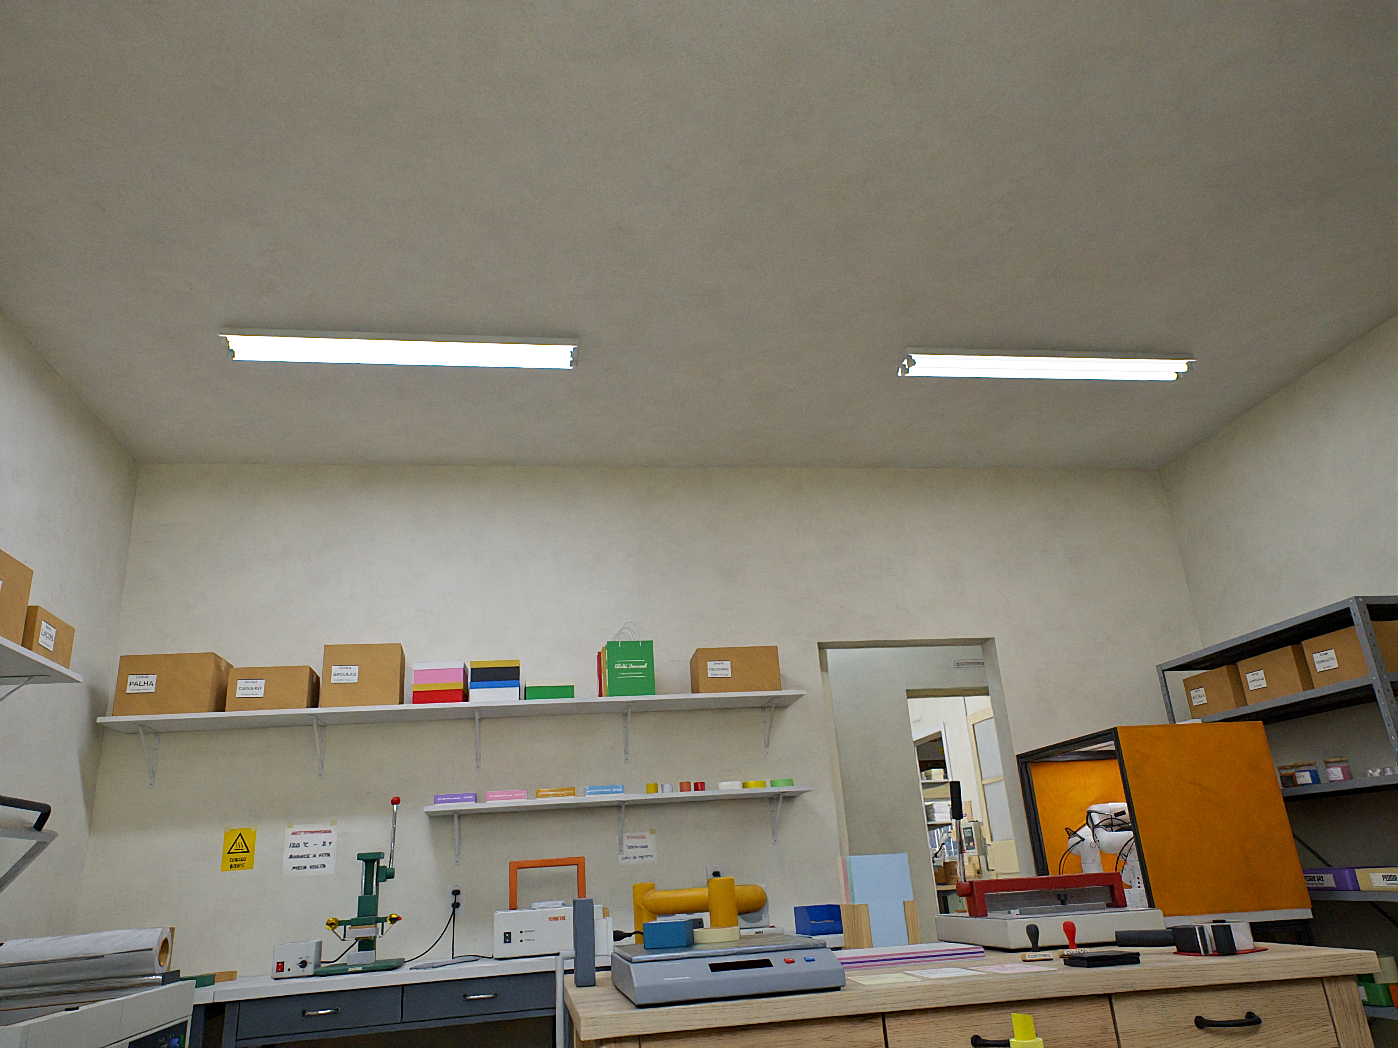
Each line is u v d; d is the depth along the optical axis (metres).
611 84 2.565
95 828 3.998
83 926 3.882
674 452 4.768
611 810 4.335
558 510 4.758
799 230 3.191
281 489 4.575
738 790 4.185
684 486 4.908
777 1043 1.677
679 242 3.208
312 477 4.617
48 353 3.606
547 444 4.590
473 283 3.350
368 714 4.100
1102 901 2.427
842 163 2.905
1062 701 4.851
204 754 4.150
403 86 2.531
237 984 3.499
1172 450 5.161
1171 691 4.964
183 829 4.045
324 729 4.253
